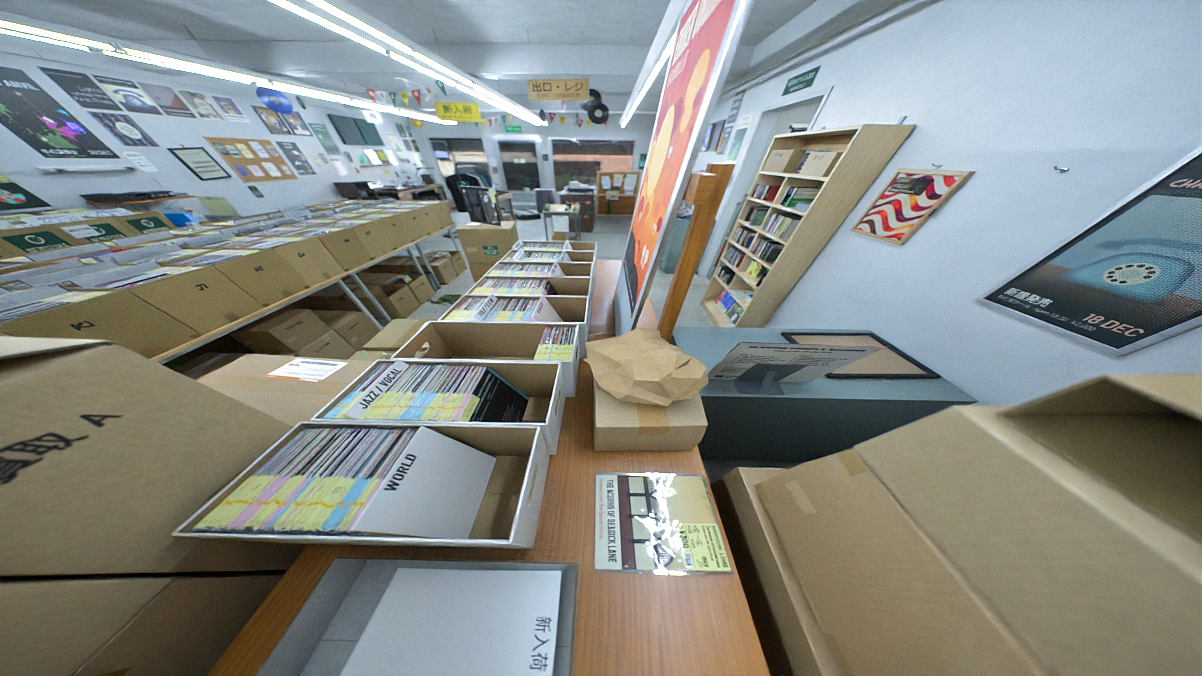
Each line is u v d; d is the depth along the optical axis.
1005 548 0.216
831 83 1.727
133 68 2.822
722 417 1.071
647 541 0.482
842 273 1.583
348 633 0.387
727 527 0.599
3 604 0.256
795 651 0.388
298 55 2.750
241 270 1.495
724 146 3.225
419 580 0.431
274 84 2.933
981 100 1.030
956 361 1.065
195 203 3.296
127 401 0.323
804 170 1.610
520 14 2.113
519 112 4.674
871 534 0.312
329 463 0.434
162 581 0.352
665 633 0.394
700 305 3.112
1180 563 0.153
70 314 1.016
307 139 4.499
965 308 1.047
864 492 0.323
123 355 0.317
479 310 0.823
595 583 0.440
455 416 0.516
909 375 1.010
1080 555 0.183
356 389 0.571
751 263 2.215
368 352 1.346
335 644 0.379
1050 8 0.878
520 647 0.374
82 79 2.549
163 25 2.380
